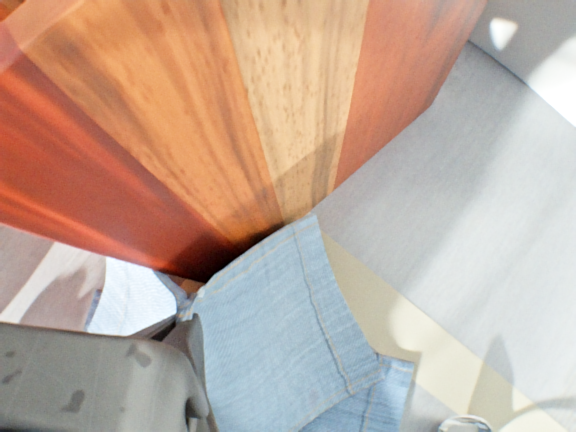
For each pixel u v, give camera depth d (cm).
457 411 22.4
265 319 18.3
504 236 24.9
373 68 13.4
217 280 14.4
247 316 16.9
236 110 9.3
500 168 26.0
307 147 15.3
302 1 7.5
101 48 5.0
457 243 25.0
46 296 25.6
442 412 22.5
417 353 23.5
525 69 26.2
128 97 6.3
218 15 6.2
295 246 21.6
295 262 21.4
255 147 11.9
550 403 21.9
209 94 8.0
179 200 11.0
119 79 5.8
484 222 25.2
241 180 13.2
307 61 9.8
